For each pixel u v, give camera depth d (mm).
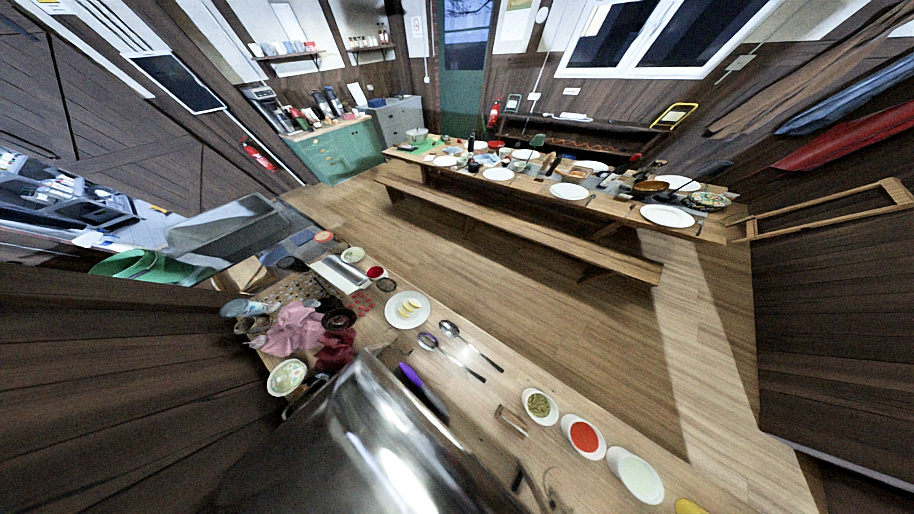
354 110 2521
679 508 392
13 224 1672
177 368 509
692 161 2002
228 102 1844
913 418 715
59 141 1435
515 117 2624
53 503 262
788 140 1582
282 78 2084
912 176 1188
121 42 1387
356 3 2116
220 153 2119
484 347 623
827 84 1294
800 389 955
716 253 1666
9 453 274
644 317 1355
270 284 1151
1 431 284
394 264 1829
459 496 276
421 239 2029
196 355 573
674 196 1143
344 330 692
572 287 1546
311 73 2225
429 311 699
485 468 331
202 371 542
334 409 338
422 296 743
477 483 301
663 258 1669
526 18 1836
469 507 269
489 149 1787
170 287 708
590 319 1371
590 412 503
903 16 1035
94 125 1497
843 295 1064
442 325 674
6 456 271
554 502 396
